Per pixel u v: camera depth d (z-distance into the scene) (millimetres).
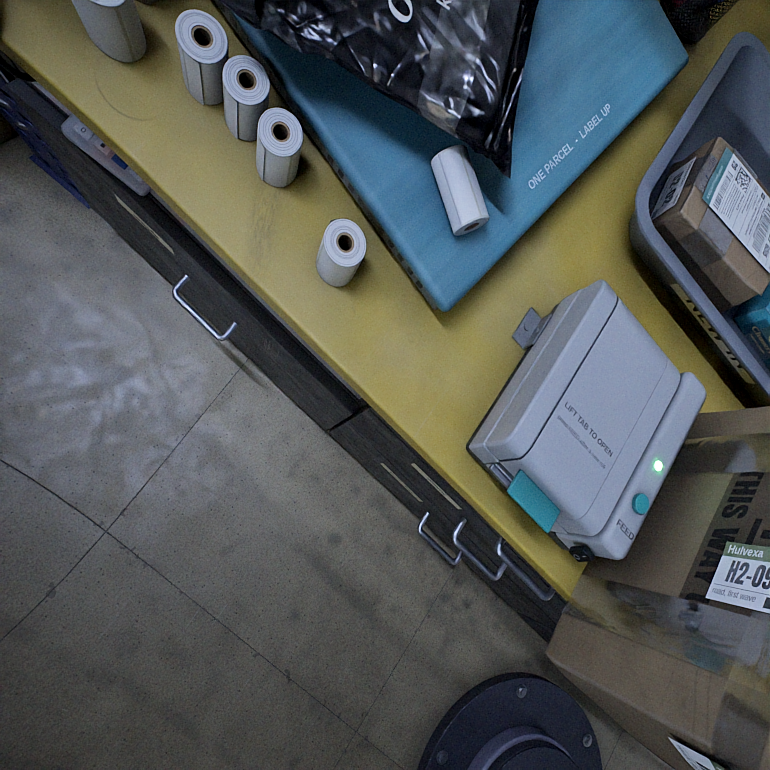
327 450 1291
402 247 579
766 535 489
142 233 950
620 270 753
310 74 552
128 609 1115
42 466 1081
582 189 738
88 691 1084
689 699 461
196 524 1174
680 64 752
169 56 553
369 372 607
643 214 681
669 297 784
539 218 708
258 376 1245
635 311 758
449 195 569
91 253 1138
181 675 1142
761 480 534
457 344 650
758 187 735
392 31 524
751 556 486
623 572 621
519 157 640
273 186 582
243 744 1176
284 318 595
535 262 701
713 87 745
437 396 635
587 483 558
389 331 619
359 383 602
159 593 1137
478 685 1384
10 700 1049
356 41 520
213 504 1190
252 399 1236
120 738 1097
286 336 891
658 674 500
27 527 1067
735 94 832
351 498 1304
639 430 588
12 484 1065
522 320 684
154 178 539
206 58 508
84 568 1093
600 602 624
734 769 418
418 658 1338
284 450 1255
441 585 1374
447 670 1364
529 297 694
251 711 1187
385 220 573
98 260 1142
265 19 487
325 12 507
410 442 637
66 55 522
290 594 1236
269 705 1202
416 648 1338
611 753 1528
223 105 568
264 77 527
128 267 1161
